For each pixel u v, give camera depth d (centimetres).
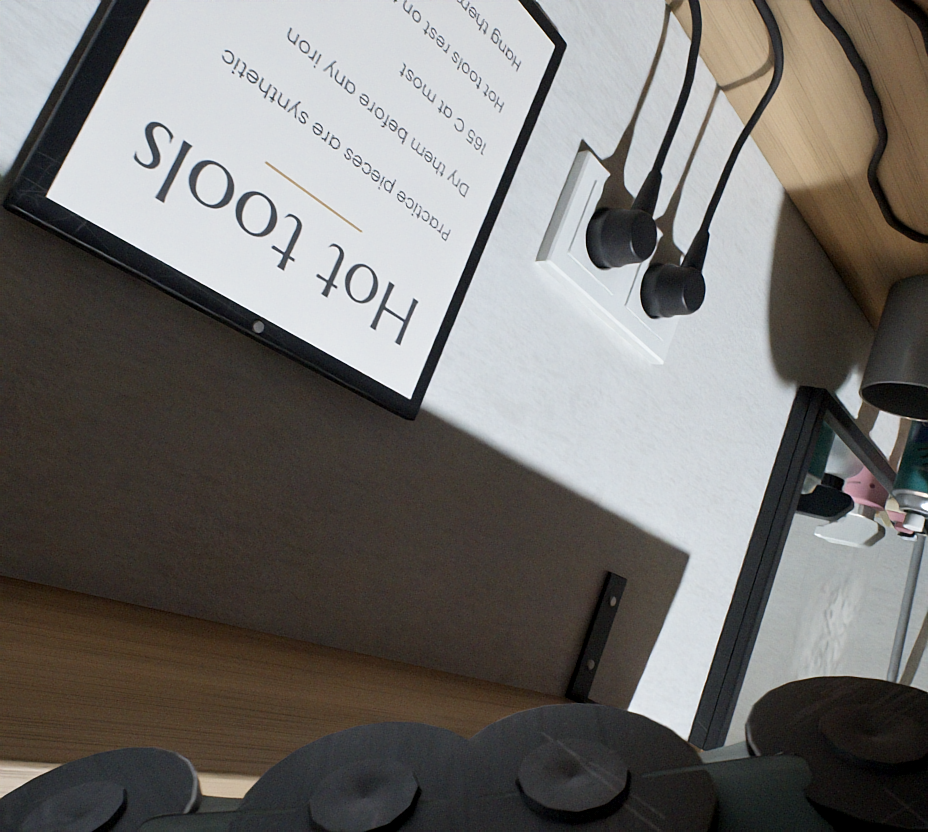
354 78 34.2
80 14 27.5
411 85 36.4
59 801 5.0
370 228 35.8
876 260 70.2
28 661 20.5
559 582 51.3
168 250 29.6
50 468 28.8
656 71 51.3
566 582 51.8
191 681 24.3
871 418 87.3
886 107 52.0
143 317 30.4
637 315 51.3
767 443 69.9
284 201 32.6
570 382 49.3
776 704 5.3
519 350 45.7
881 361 69.2
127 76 27.8
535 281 45.8
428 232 38.2
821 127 56.2
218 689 24.5
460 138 38.8
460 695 39.1
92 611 27.8
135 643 25.9
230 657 28.9
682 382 58.6
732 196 60.1
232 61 30.3
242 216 31.4
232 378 33.4
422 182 37.6
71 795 5.1
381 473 39.7
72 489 29.4
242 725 22.1
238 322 32.0
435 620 43.8
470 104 39.0
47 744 16.3
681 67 53.2
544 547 49.7
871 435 88.0
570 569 51.9
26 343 27.7
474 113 39.3
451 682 41.7
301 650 34.9
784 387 70.8
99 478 30.1
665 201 53.9
